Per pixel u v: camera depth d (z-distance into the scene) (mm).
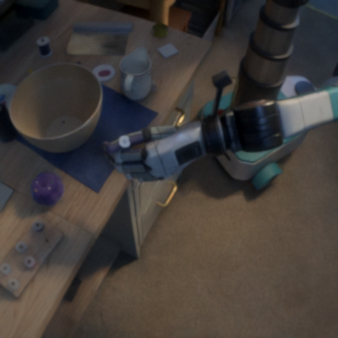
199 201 1518
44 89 729
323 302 1307
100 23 920
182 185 1551
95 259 1274
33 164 720
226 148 569
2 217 658
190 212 1492
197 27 1980
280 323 1266
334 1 2369
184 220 1473
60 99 757
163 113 796
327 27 2177
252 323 1267
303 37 2092
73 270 620
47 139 611
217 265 1384
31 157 728
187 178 1568
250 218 1488
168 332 1243
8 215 661
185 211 1493
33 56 876
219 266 1382
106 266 1263
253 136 545
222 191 1545
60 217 667
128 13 1442
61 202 682
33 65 860
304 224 1480
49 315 582
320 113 609
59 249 635
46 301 584
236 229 1462
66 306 1177
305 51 2024
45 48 851
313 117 599
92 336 1217
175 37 923
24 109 701
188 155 567
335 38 2124
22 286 582
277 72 1111
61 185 668
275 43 1014
